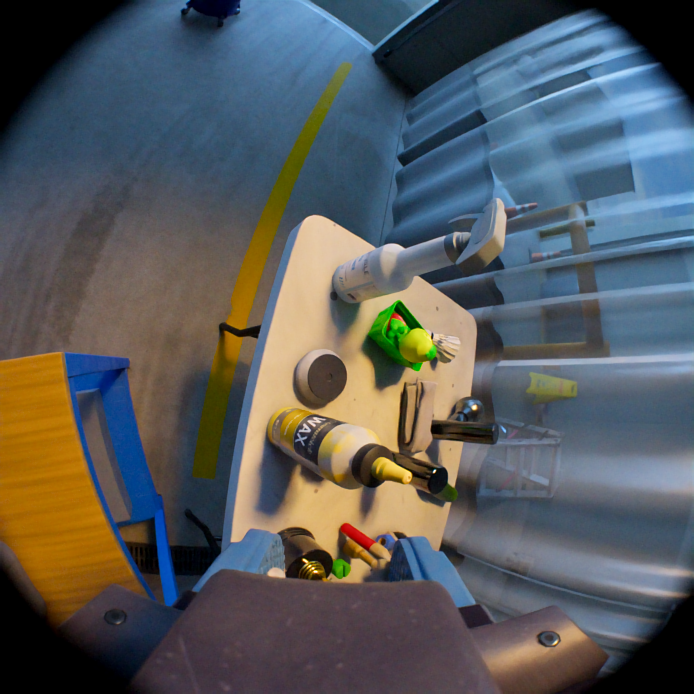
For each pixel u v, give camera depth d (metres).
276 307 0.378
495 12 1.001
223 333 1.008
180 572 0.783
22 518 0.136
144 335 0.820
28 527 0.139
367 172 1.529
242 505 0.327
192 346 0.931
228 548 0.067
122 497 0.549
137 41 0.600
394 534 0.476
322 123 1.329
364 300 0.433
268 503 0.350
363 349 0.471
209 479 0.928
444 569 0.062
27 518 0.141
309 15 1.263
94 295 0.701
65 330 0.632
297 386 0.384
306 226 0.411
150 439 0.807
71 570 0.160
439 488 0.351
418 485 0.359
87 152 0.613
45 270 0.572
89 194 0.652
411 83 1.927
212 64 0.889
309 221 0.415
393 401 0.511
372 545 0.360
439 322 0.614
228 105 0.978
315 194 1.291
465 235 0.276
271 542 0.076
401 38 1.470
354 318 0.462
